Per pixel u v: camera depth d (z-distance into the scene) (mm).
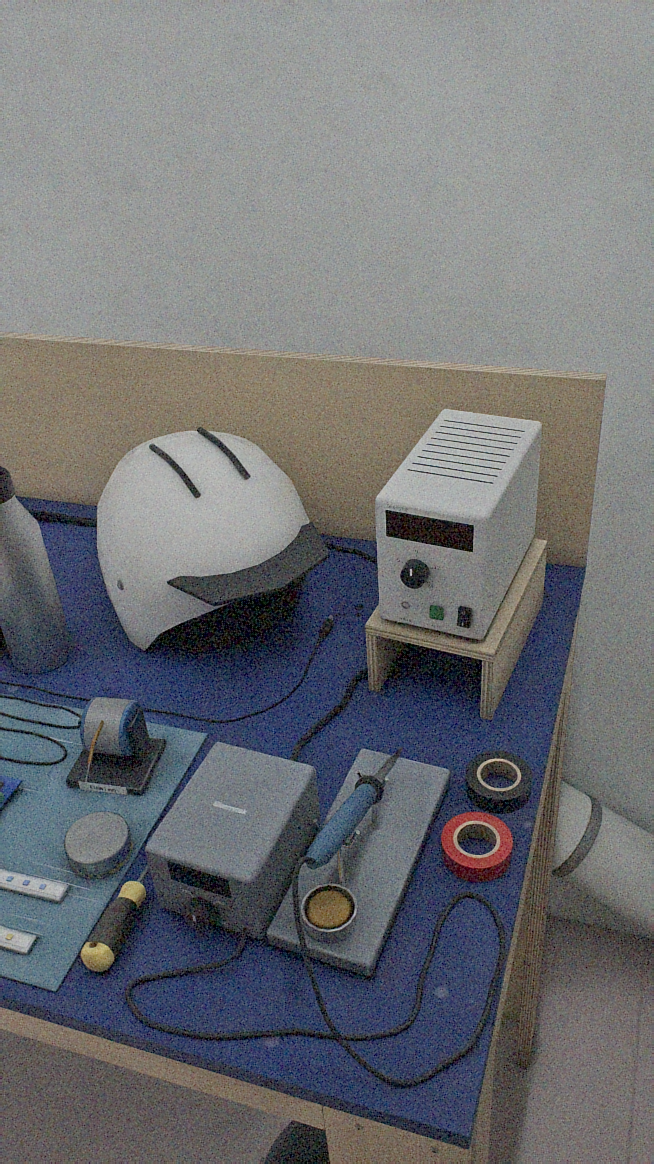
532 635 1111
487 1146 910
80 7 1227
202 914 791
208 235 1349
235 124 1250
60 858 893
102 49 1248
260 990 777
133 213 1366
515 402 1112
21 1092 1738
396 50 1142
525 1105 1664
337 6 1134
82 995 784
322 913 784
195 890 799
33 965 805
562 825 1605
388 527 924
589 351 1275
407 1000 762
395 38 1135
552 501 1170
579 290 1234
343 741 995
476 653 962
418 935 808
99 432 1329
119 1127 1678
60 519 1378
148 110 1275
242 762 863
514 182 1184
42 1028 847
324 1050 734
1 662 1134
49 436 1361
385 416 1176
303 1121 790
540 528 1197
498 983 769
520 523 1012
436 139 1184
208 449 1067
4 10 1259
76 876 876
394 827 873
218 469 1041
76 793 957
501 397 1114
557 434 1119
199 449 1066
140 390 1267
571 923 1942
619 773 1682
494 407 1124
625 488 1371
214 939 818
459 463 956
